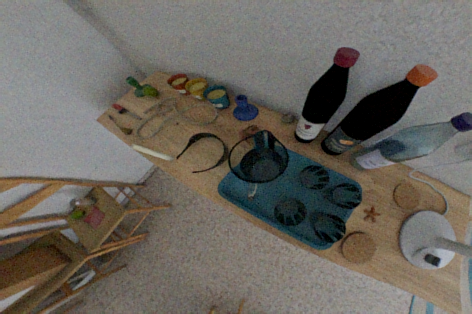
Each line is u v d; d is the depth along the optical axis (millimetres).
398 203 352
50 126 501
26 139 469
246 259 977
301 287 890
